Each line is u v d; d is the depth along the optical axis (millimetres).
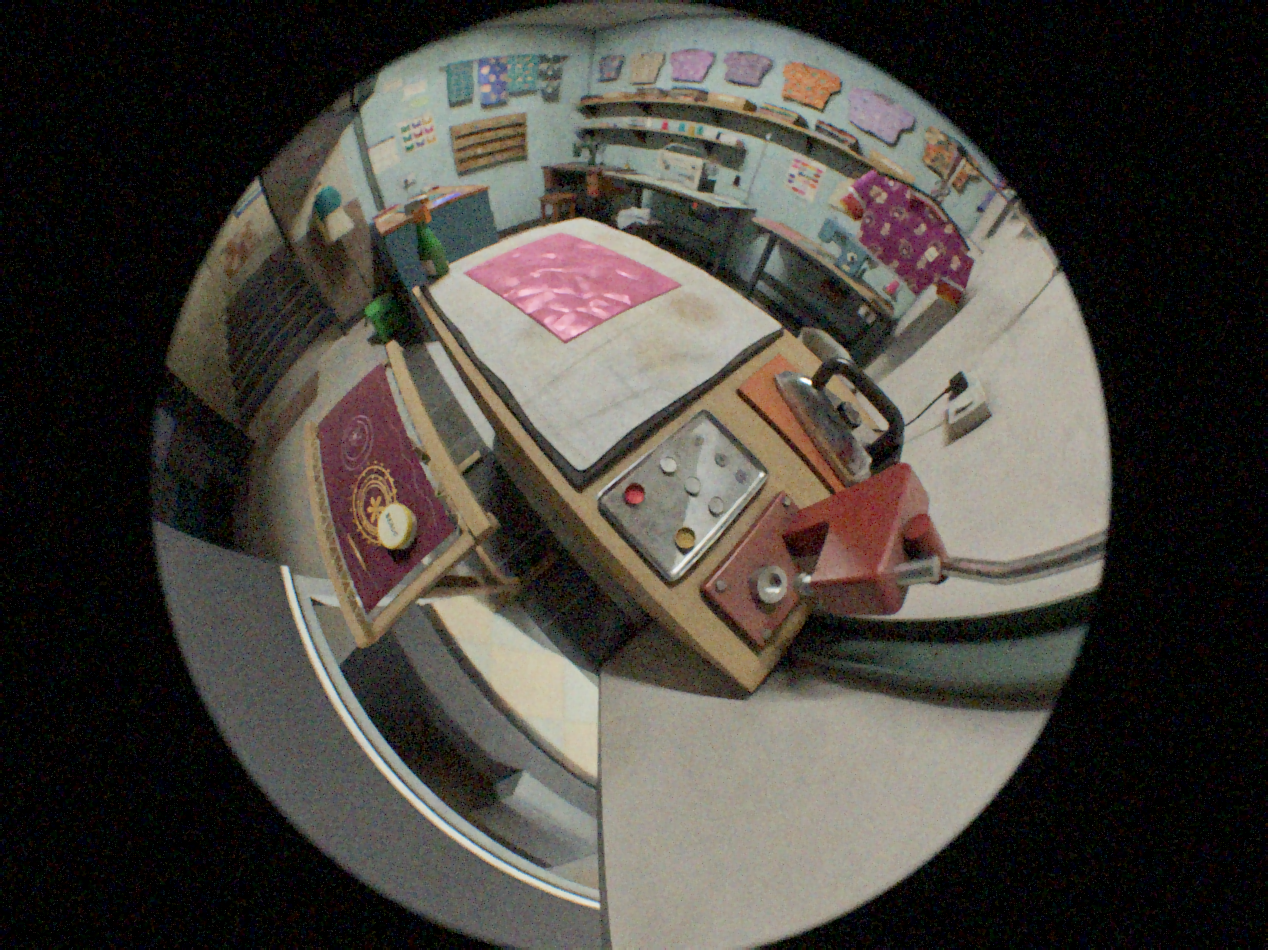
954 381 215
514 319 387
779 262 1428
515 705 809
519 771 535
